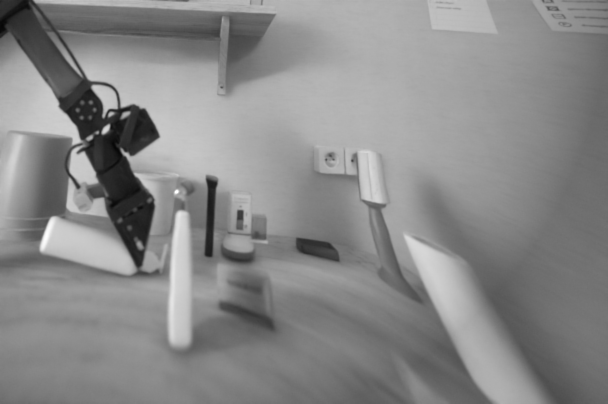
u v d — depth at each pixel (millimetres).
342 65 982
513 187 858
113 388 376
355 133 914
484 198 850
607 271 828
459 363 580
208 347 422
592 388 790
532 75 934
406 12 1017
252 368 415
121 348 408
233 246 649
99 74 1042
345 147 868
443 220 837
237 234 662
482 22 984
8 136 735
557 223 843
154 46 1056
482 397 456
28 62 1077
